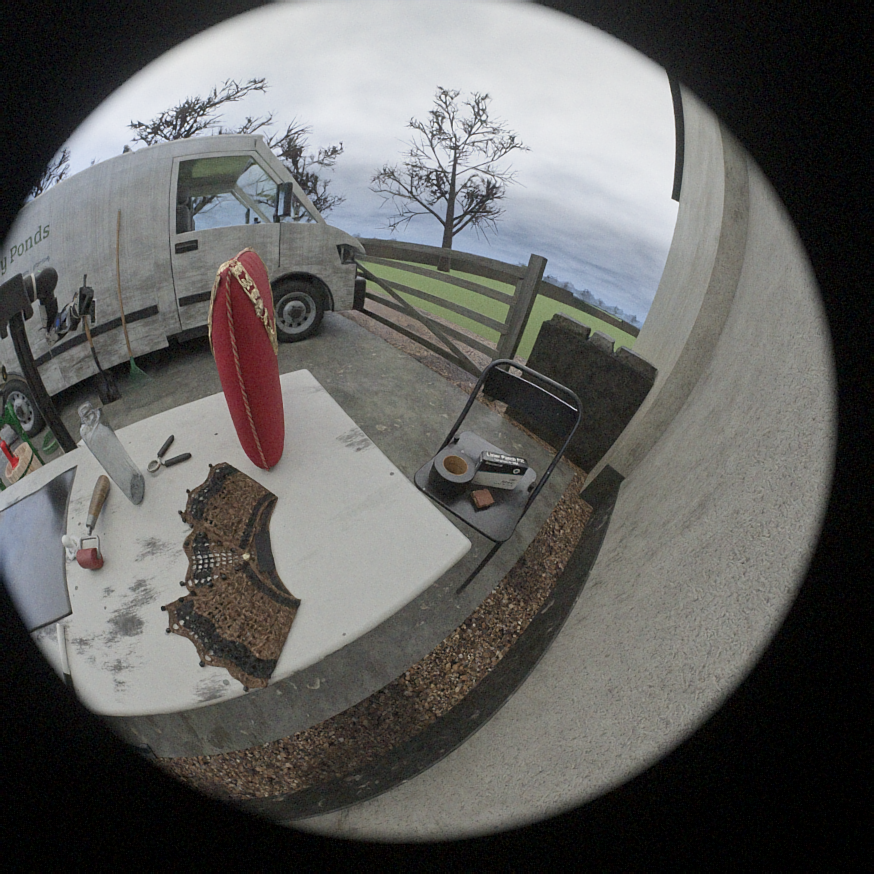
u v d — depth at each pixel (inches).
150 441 14.28
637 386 43.94
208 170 51.90
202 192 71.82
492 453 29.44
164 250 43.61
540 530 45.05
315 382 24.35
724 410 14.32
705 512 11.21
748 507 5.57
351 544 12.49
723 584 4.42
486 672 23.18
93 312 14.11
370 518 13.99
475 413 75.45
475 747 8.44
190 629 6.28
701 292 21.86
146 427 15.20
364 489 15.57
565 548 41.55
